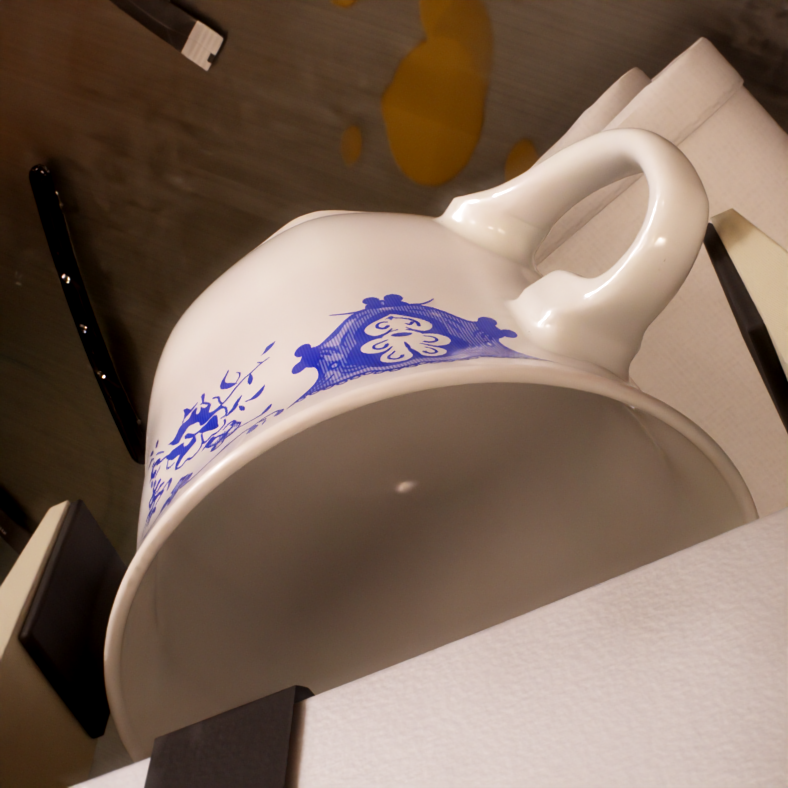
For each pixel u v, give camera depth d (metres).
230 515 0.236
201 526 0.229
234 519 0.237
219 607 0.220
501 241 0.206
